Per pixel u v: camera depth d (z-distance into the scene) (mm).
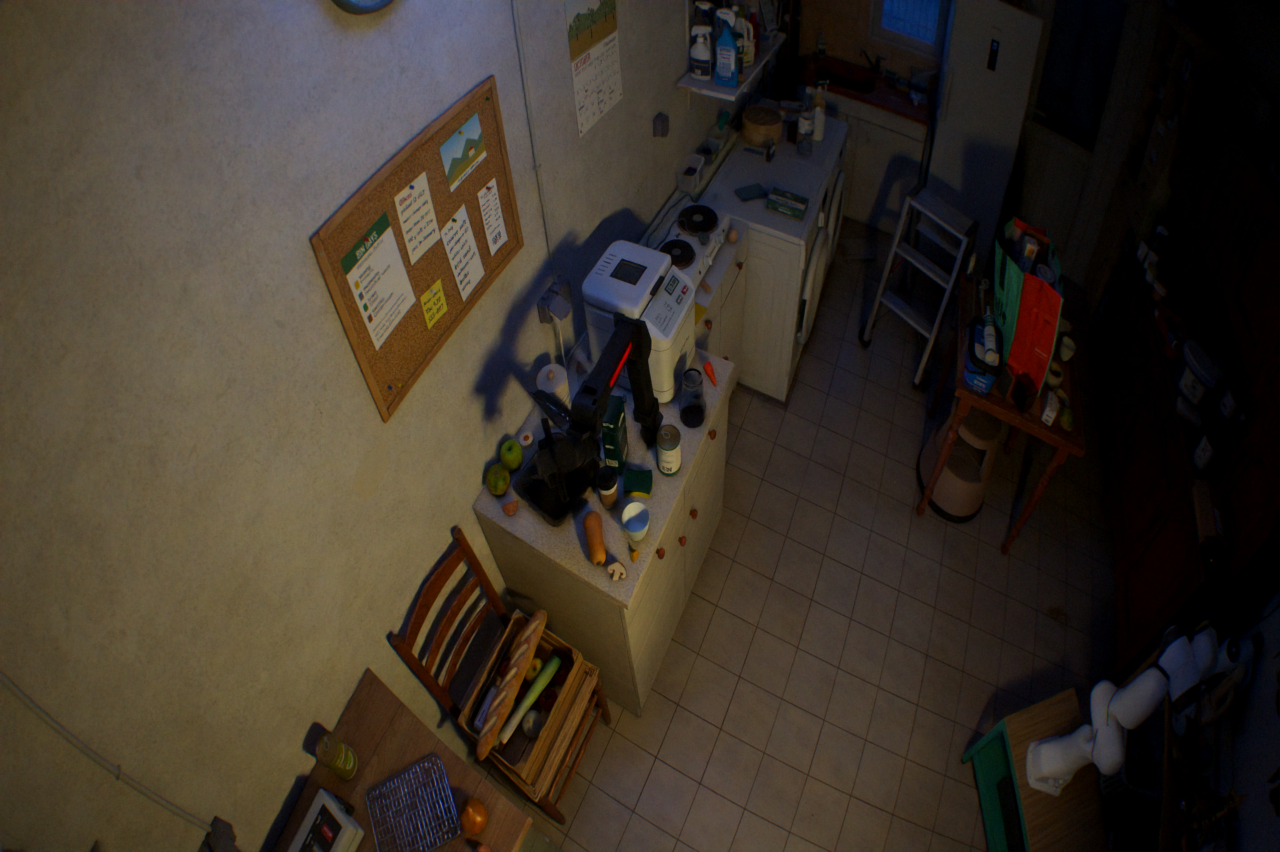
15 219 332
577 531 1625
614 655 1814
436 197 1219
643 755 2071
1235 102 1199
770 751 2036
